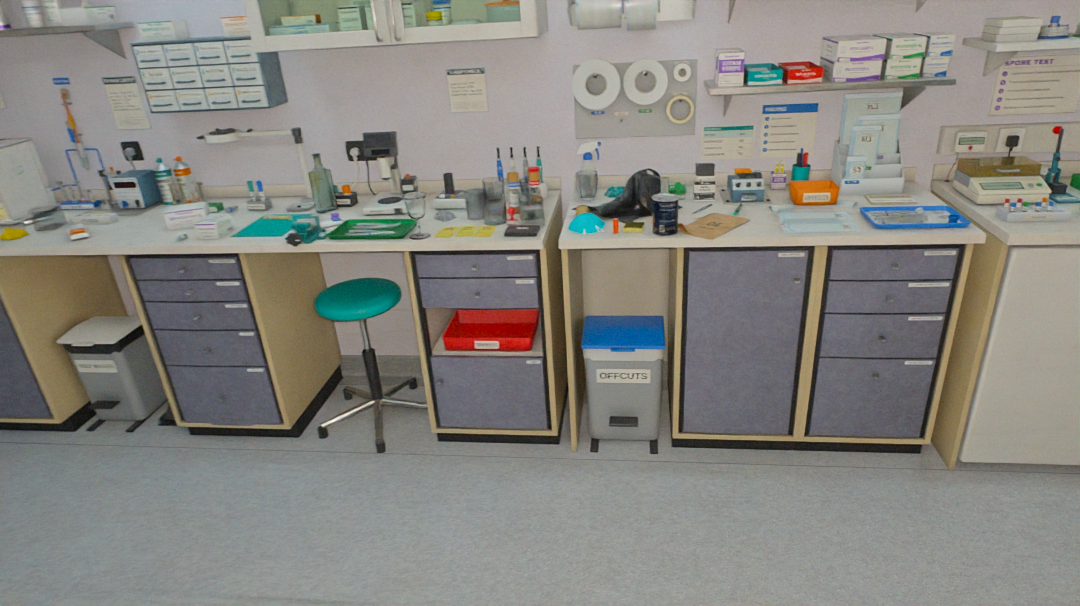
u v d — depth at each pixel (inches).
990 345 88.18
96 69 111.58
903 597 78.31
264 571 87.67
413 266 95.86
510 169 105.56
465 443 109.68
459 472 103.22
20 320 108.85
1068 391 89.45
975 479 95.14
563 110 105.32
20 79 113.92
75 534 95.99
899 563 82.74
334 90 108.30
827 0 94.55
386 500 98.52
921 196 95.90
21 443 117.23
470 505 96.51
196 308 102.75
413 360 128.39
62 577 88.82
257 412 110.08
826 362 94.17
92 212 112.63
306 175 111.49
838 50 89.23
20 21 109.68
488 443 109.32
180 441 114.94
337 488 101.56
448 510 95.86
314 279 119.07
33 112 116.20
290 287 110.86
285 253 109.30
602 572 84.22
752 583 81.36
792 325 92.42
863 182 97.35
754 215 92.84
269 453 110.40
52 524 98.16
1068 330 85.91
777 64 98.83
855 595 78.95
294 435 113.73
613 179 108.37
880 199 94.79
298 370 113.46
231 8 104.79
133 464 109.92
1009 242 81.54
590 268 115.49
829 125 101.55
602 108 103.94
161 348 107.03
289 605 82.53
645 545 87.79
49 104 115.22
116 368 115.51
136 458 111.34
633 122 104.28
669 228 86.95
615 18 92.16
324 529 93.92
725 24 97.40
